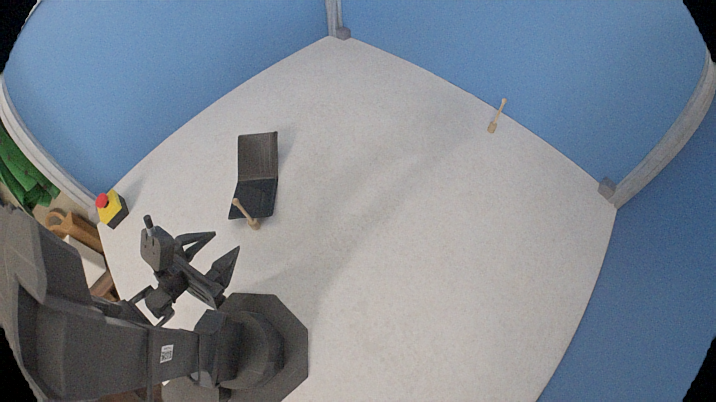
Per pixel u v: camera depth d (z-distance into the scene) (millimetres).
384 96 715
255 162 583
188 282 351
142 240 286
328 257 501
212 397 326
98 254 812
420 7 625
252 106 719
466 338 417
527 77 555
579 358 326
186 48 566
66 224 709
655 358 156
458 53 655
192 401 319
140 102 551
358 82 750
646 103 345
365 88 735
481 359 396
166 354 149
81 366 60
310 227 532
